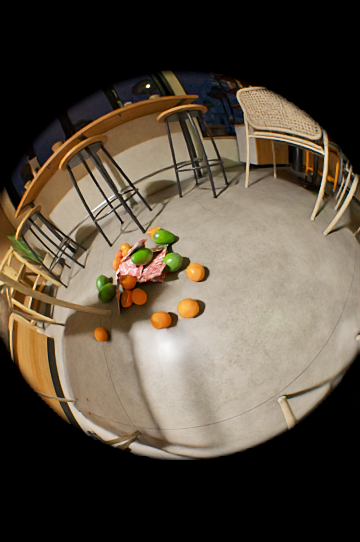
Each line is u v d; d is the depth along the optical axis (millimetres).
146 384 223
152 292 412
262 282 313
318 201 263
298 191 530
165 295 391
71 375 229
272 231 405
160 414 144
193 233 528
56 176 433
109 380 234
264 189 623
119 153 661
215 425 91
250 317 272
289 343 184
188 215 631
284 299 258
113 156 657
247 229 450
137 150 714
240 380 178
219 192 718
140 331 337
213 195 667
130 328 351
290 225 390
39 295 134
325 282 208
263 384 145
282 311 243
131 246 625
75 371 250
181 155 907
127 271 455
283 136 183
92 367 270
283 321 227
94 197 861
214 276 378
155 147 754
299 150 514
